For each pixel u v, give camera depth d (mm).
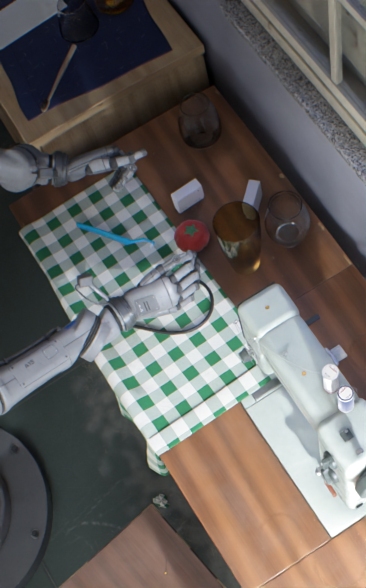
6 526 2302
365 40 1365
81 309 1688
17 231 2603
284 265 1705
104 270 1711
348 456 1354
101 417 2443
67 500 2386
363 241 1704
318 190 1763
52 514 2371
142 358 1662
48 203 1756
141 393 1638
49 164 1564
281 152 1830
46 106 1766
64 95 1777
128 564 1870
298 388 1391
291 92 1514
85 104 1771
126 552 1877
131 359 1662
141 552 1876
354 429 1364
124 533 1887
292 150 1757
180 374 1652
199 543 2349
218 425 1626
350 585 1548
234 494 1593
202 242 1688
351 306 1680
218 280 1700
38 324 2521
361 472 1369
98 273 1710
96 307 1691
